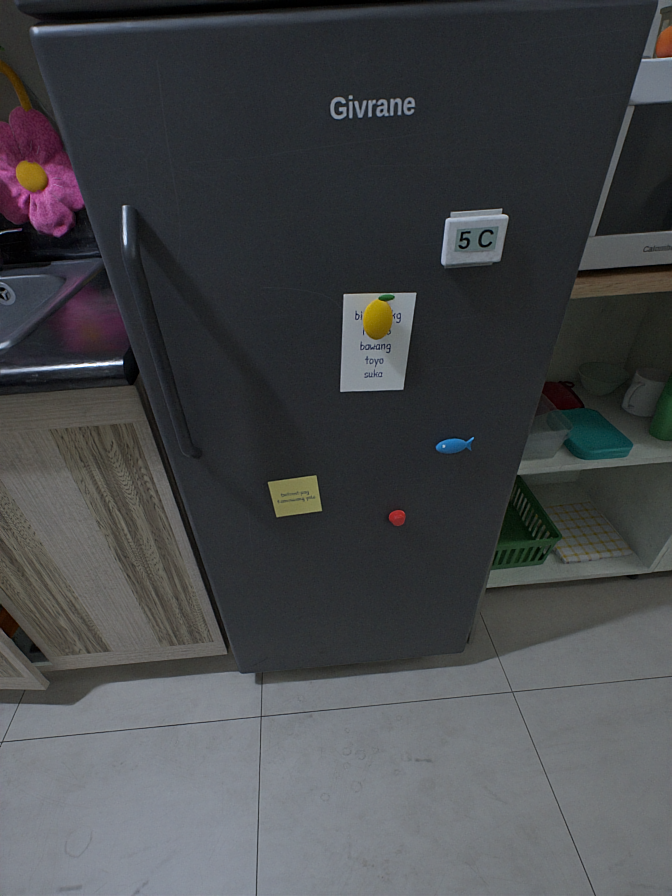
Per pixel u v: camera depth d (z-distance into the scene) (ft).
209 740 3.305
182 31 1.210
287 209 1.491
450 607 3.049
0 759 3.275
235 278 1.616
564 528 4.292
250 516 2.371
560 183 1.502
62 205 2.985
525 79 1.325
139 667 3.776
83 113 1.301
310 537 2.507
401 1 1.228
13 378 1.833
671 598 4.038
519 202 1.529
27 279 2.944
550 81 1.332
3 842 2.892
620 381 3.821
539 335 1.842
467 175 1.468
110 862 2.786
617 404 3.749
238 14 1.205
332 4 1.283
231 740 3.298
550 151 1.443
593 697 3.408
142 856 2.802
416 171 1.451
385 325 1.722
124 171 1.394
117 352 1.891
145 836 2.879
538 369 1.942
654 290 2.326
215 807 2.982
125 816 2.968
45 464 2.215
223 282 1.622
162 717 3.450
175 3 1.183
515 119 1.384
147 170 1.397
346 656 3.360
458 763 3.111
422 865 2.703
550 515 4.435
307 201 1.481
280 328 1.744
